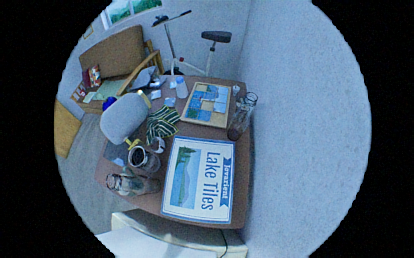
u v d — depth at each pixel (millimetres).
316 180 127
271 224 207
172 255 166
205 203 296
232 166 357
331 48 85
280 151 279
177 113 496
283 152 263
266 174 333
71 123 920
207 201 299
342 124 90
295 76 223
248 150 437
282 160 260
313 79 157
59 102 556
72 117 928
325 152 122
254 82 596
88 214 531
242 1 589
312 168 146
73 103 983
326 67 113
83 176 787
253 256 192
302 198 146
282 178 239
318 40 111
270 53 368
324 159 121
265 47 415
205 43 1104
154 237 238
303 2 90
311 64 155
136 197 316
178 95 542
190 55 1271
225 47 1125
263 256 153
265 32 392
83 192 670
